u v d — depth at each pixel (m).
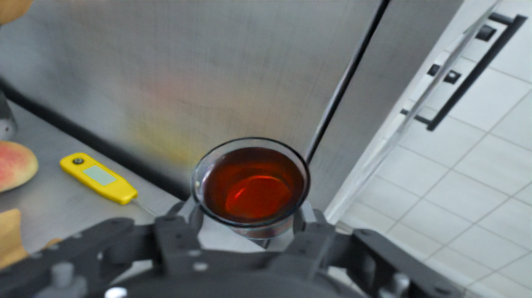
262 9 0.266
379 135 0.321
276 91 0.309
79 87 0.470
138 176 0.509
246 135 0.364
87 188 0.474
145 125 0.448
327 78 0.275
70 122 0.550
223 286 0.064
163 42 0.340
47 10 0.399
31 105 0.582
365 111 0.280
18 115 0.551
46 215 0.432
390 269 0.128
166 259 0.104
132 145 0.497
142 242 0.145
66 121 0.555
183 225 0.147
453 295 0.110
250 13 0.273
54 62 0.462
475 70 0.737
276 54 0.285
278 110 0.321
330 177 0.345
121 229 0.138
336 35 0.250
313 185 0.365
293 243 0.128
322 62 0.269
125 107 0.445
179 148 0.442
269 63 0.294
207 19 0.297
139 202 0.475
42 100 0.550
